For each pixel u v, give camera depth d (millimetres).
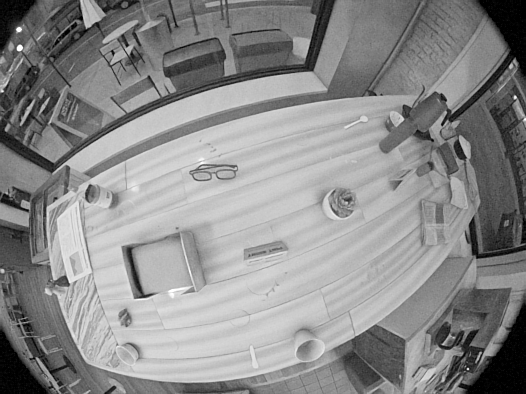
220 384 1033
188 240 403
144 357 326
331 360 1122
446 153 497
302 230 459
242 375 333
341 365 1092
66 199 463
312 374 1077
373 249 443
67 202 457
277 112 561
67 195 468
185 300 400
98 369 831
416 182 506
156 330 365
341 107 580
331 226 462
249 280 422
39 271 1138
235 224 461
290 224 463
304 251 444
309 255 441
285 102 1232
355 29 652
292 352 360
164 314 384
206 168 474
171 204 472
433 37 437
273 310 400
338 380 1021
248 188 488
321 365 1109
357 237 454
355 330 373
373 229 460
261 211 472
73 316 324
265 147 523
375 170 512
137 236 443
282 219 467
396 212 474
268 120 551
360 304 398
